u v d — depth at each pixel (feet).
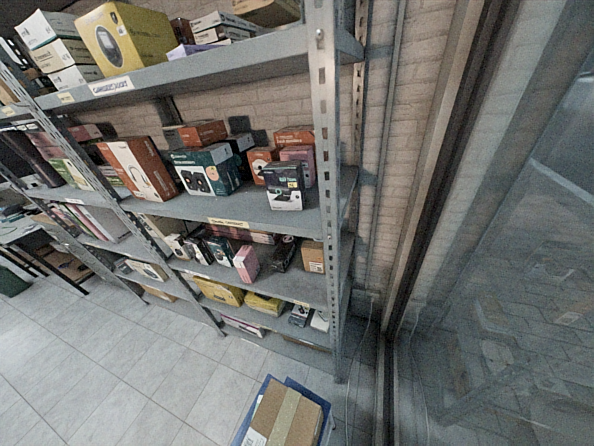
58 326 5.517
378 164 2.434
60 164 2.837
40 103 1.759
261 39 0.895
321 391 3.636
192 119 3.003
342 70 2.001
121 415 3.717
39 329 5.515
